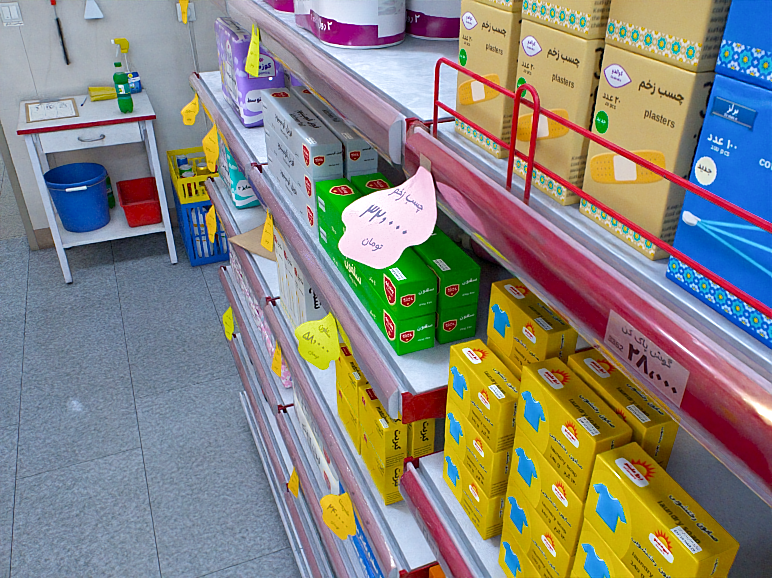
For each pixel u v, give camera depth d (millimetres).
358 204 583
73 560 2082
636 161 361
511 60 488
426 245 851
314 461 1519
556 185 456
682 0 335
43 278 3483
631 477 455
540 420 547
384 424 956
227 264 3605
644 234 367
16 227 3964
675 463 800
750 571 679
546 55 437
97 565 2067
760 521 730
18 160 3481
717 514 738
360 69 751
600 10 393
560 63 426
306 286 1246
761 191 308
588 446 492
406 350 826
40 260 3639
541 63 444
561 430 521
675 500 440
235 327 3119
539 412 546
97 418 2611
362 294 909
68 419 2606
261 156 1380
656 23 353
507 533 651
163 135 3694
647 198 385
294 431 1621
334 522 1090
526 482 591
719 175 328
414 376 793
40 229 3689
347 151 1031
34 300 3309
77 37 3313
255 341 1924
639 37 366
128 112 3196
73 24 3280
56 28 3262
